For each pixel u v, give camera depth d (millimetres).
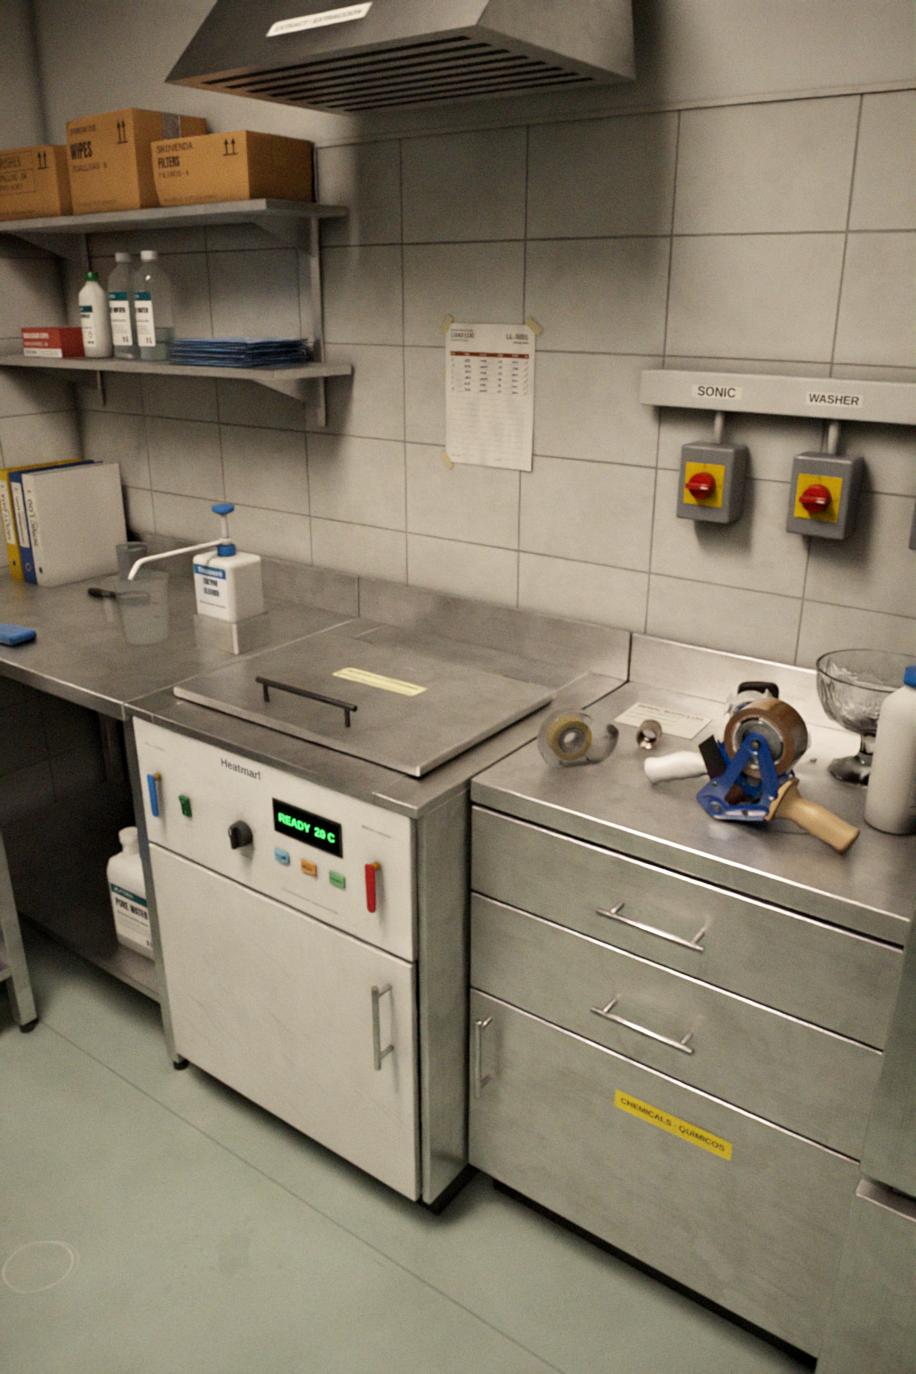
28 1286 1788
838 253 1598
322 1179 2022
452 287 2036
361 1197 1981
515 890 1647
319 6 1533
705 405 1752
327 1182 2015
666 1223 1666
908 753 1413
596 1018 1624
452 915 1694
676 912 1471
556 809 1547
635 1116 1637
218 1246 1874
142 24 2316
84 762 3168
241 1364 1660
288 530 2518
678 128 1686
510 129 1862
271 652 2132
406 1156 1824
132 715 1925
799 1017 1400
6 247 2612
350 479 2348
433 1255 1859
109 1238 1886
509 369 2013
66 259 2721
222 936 1968
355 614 2442
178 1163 2057
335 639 2212
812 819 1416
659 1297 1777
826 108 1545
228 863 1885
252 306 2371
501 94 1781
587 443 1961
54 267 2731
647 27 1665
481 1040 1803
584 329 1895
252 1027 2001
